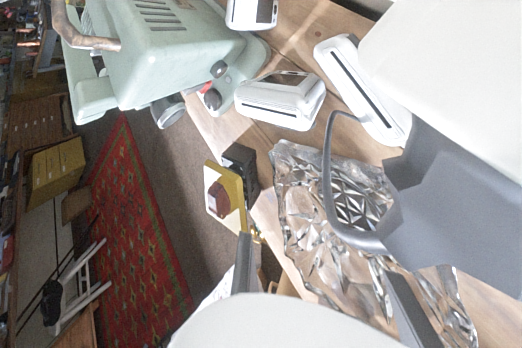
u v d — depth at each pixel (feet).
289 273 0.821
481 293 0.512
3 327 5.168
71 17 0.869
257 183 0.933
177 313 3.954
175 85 0.666
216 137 1.168
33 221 7.804
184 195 4.224
